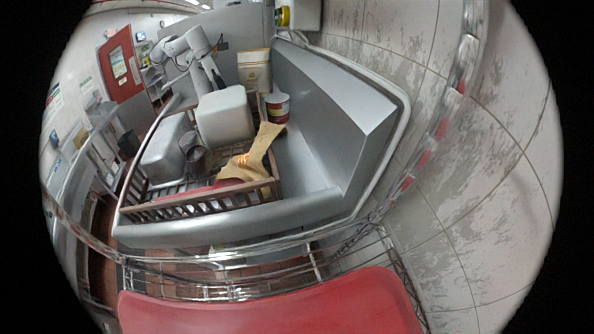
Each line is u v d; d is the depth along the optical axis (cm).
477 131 9.7
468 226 11.3
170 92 349.1
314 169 48.6
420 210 19.9
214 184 40.8
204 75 62.2
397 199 18.6
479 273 7.7
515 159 5.2
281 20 34.4
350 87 27.7
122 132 171.3
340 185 35.7
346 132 28.3
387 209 20.7
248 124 52.0
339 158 33.5
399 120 21.5
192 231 28.4
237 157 44.9
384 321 9.9
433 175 17.1
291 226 38.8
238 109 47.1
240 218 30.8
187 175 44.3
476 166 10.5
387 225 28.9
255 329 9.8
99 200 96.5
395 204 19.4
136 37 150.1
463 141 11.8
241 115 48.8
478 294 6.2
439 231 16.1
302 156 52.2
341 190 35.7
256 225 33.0
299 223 38.8
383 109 21.6
